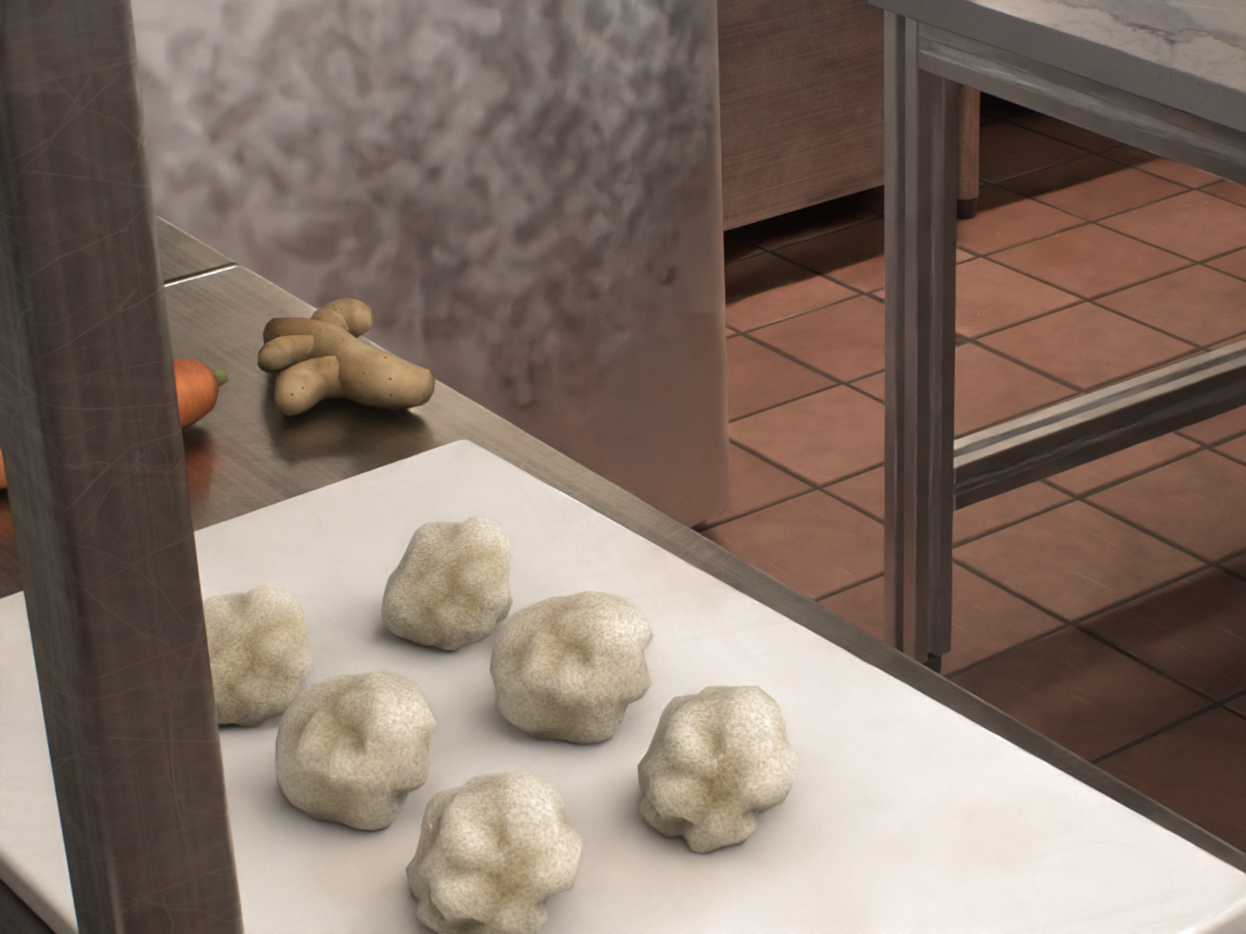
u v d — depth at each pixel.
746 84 3.483
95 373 0.429
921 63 2.412
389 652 0.939
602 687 0.862
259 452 1.124
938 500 2.627
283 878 0.817
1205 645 2.742
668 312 2.811
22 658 0.945
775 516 3.039
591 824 0.838
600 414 2.795
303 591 0.982
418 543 0.933
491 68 2.569
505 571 0.927
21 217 0.413
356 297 2.581
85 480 0.434
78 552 0.438
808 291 3.630
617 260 2.742
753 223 3.863
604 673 0.863
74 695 0.453
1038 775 0.853
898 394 2.588
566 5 2.596
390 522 1.029
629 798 0.850
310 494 1.053
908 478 2.606
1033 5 2.301
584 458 2.802
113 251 0.423
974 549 2.949
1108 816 0.830
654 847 0.825
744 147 3.517
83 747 0.457
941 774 0.856
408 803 0.852
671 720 0.818
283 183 2.500
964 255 3.726
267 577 0.992
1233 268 3.650
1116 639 2.760
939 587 2.668
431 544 0.930
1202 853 0.810
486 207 2.622
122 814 0.461
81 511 0.436
